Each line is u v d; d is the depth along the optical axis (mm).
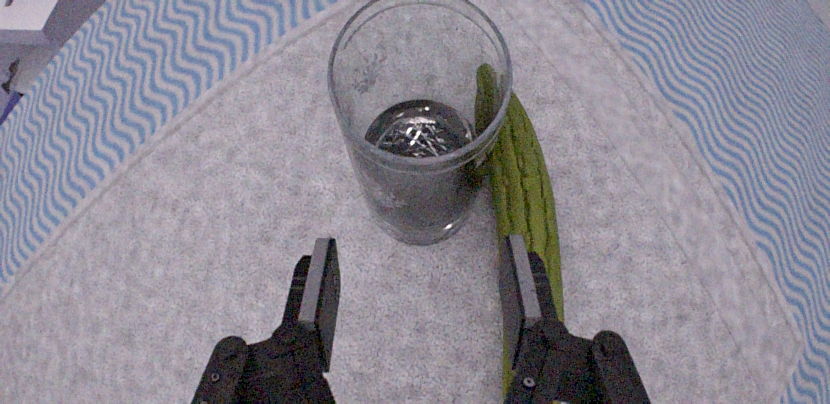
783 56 324
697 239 261
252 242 273
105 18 363
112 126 315
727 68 316
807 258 252
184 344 251
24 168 309
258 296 261
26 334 251
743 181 279
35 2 896
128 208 284
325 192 283
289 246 271
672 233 264
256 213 280
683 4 340
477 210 275
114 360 247
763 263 251
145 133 310
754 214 269
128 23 356
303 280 153
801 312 238
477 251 266
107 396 238
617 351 118
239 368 120
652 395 230
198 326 255
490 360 245
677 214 268
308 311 137
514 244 157
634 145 287
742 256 254
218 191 286
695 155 283
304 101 306
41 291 263
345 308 258
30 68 1338
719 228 263
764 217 267
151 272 268
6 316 255
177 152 298
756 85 310
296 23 337
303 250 270
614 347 118
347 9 334
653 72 313
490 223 272
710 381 228
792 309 240
